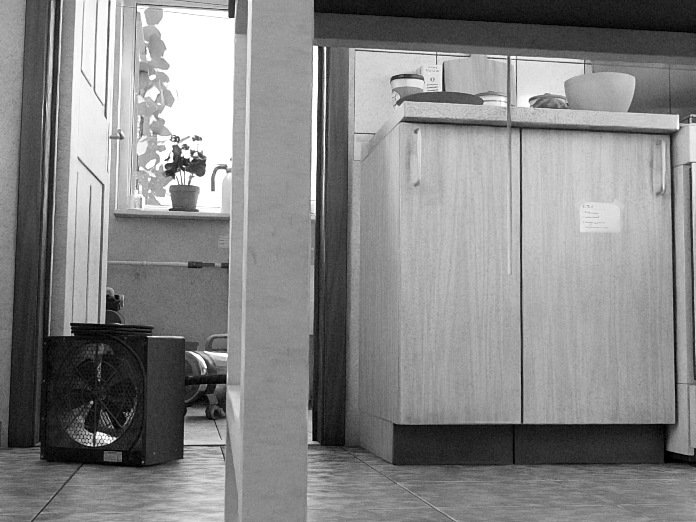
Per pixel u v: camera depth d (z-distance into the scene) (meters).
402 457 2.365
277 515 0.598
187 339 4.813
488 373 2.351
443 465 2.374
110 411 2.345
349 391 2.856
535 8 1.480
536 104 2.486
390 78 2.959
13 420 2.689
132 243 4.811
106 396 2.342
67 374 2.367
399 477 2.142
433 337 2.337
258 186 0.615
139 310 4.788
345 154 2.902
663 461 2.469
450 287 2.354
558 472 2.260
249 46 0.623
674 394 2.421
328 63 2.928
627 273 2.429
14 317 2.713
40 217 2.757
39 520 1.567
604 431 2.451
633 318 2.421
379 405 2.544
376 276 2.629
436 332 2.339
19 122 2.774
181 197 4.794
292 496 0.601
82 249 3.197
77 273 3.117
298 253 0.614
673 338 2.434
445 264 2.357
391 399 2.398
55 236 2.919
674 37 1.579
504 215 2.392
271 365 0.606
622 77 2.516
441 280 2.352
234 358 1.444
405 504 1.768
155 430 2.299
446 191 2.374
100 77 3.488
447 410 2.327
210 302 4.846
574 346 2.391
